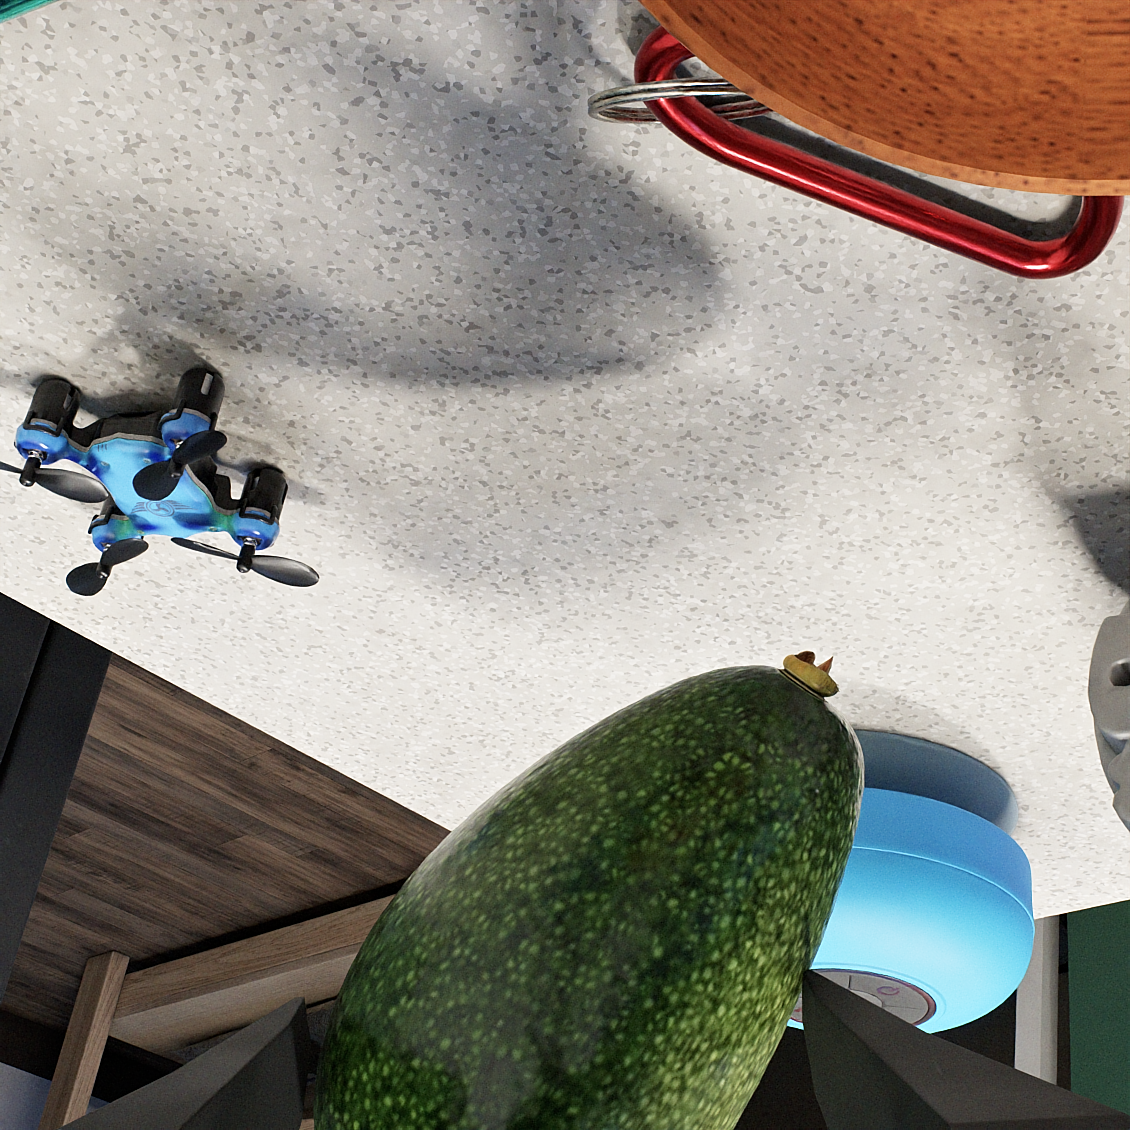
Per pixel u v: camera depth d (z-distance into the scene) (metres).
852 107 0.205
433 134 0.286
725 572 0.378
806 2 0.206
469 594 0.398
